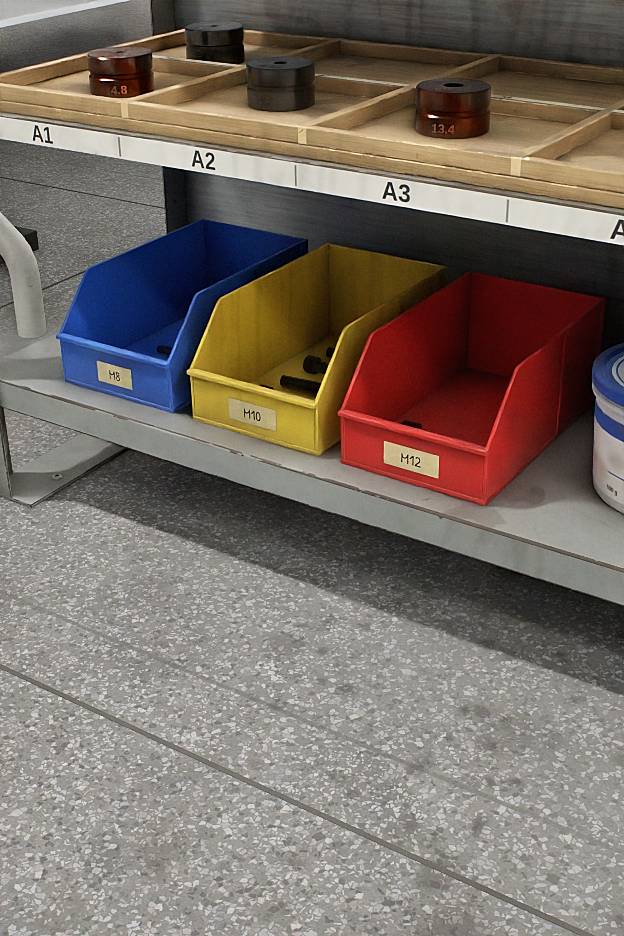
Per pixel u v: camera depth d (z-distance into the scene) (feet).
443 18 3.463
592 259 3.512
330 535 3.555
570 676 2.978
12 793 2.660
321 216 3.966
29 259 4.495
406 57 3.500
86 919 2.358
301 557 3.456
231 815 2.594
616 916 2.342
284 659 3.056
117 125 2.971
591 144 2.672
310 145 2.696
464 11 3.420
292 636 3.137
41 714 2.887
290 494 3.115
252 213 4.113
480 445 3.140
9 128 3.136
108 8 12.199
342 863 2.473
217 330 3.297
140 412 3.367
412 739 2.792
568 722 2.833
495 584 3.325
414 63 3.473
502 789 2.648
